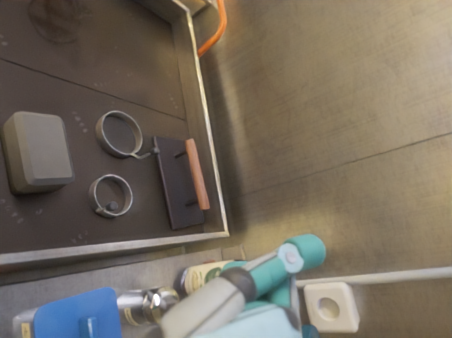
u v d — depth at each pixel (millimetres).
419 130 506
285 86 663
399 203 515
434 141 492
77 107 517
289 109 653
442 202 479
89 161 507
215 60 793
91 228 478
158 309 421
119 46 635
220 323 130
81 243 459
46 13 519
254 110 707
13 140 384
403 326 498
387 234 522
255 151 697
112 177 523
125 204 538
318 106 615
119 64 621
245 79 730
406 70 524
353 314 511
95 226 484
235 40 757
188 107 750
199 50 783
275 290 169
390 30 545
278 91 673
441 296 471
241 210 707
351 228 558
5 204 394
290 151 644
